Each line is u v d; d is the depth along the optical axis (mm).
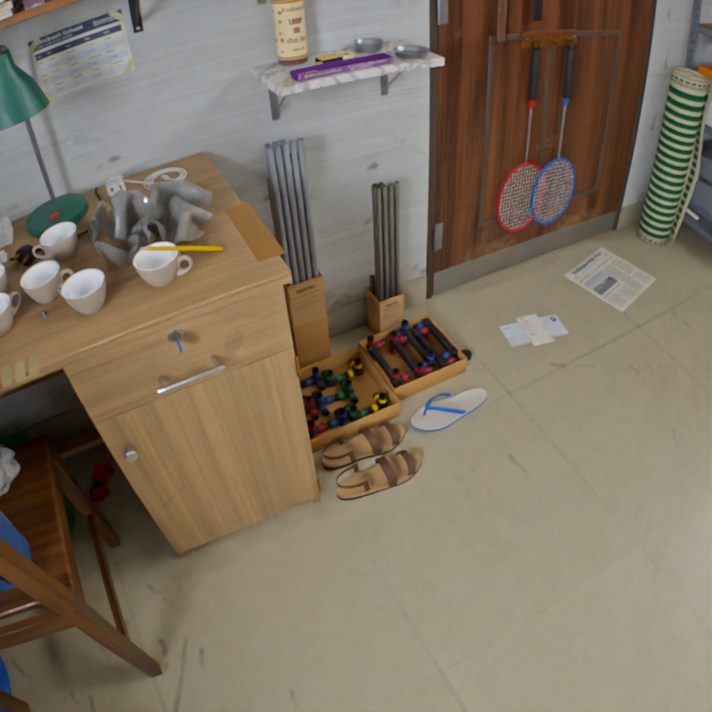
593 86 1685
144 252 903
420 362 1663
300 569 1329
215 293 886
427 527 1390
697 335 1790
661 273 2040
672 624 1118
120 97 1109
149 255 911
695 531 1284
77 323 861
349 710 1074
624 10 1516
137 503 1476
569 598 1214
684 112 1733
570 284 2013
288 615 1244
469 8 1323
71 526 1401
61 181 1164
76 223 1087
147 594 1285
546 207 1968
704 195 2068
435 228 1779
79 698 1078
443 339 1766
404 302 1935
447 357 1724
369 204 1619
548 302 1949
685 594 1166
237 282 902
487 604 1230
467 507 1421
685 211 2048
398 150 1540
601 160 1932
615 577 1234
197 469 1139
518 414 1618
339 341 1871
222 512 1274
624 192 2126
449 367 1691
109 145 1169
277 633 1213
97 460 1582
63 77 1014
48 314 884
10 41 903
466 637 1177
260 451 1193
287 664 1157
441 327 1890
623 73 1700
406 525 1398
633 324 1848
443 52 1388
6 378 783
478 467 1503
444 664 1135
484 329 1871
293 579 1311
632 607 1170
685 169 1901
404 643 1180
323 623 1227
